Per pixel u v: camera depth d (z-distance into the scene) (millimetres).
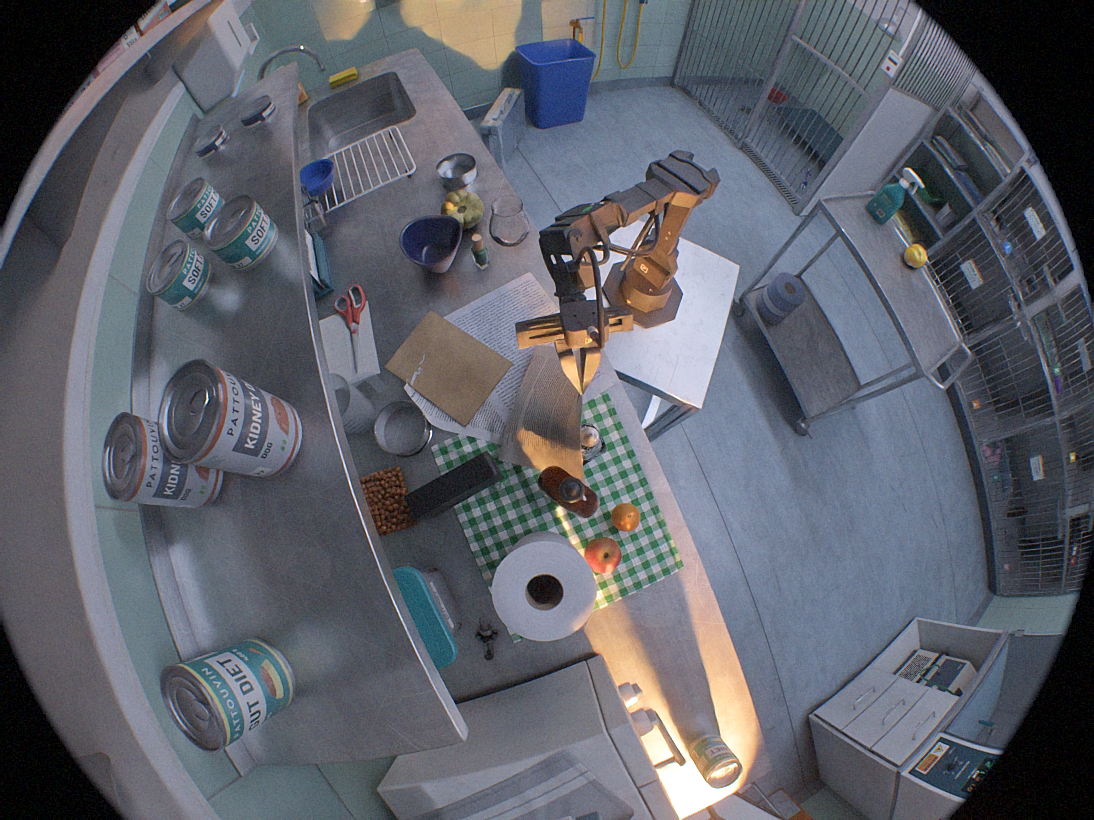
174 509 296
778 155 2011
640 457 703
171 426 205
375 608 280
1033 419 910
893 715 866
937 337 851
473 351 743
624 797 341
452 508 689
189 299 333
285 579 284
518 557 448
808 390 1504
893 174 1448
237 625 273
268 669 240
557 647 634
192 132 443
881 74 1175
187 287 320
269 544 290
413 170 827
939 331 856
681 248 1005
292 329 332
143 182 317
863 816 683
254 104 401
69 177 109
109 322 266
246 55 493
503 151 1798
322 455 306
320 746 249
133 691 155
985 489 1365
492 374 733
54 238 143
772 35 1638
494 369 735
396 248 808
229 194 386
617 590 653
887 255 914
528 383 682
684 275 986
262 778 233
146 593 234
